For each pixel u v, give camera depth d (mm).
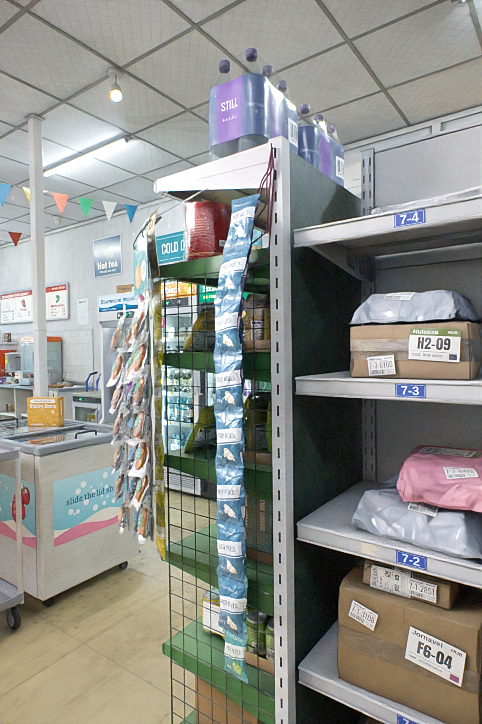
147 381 1240
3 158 4069
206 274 1214
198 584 2596
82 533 2483
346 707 1382
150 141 3777
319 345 1227
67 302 6297
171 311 4204
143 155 4046
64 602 2428
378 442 1420
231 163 1168
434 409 1320
